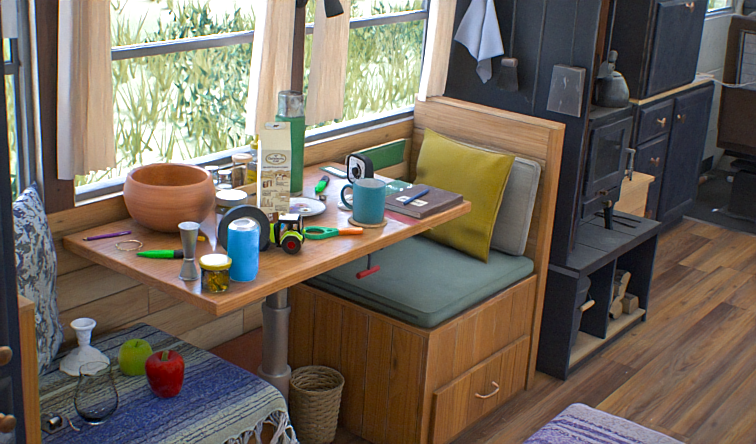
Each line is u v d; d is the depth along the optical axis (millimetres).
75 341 2426
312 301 2973
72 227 2336
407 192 2732
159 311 2629
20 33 2140
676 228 4965
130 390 2134
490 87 3314
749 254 4683
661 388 3389
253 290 2105
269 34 2631
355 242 2400
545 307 3372
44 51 2159
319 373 2978
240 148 2802
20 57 2159
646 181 4104
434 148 3166
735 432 3148
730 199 5213
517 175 3096
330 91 2922
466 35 3258
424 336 2738
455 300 2813
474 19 3230
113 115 2297
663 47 4161
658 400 3309
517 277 3071
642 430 2198
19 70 2172
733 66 4841
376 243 2428
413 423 2833
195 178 2469
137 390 2136
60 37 2146
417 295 2801
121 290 2508
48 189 2254
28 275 2011
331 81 2910
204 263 2053
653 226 3723
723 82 4925
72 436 1961
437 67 3273
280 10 2645
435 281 2898
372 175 2788
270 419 2255
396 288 2838
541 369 3438
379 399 2894
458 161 3095
